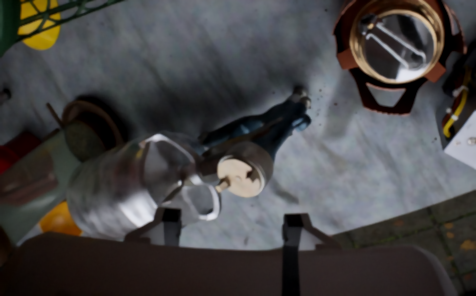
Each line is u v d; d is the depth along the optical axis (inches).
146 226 7.33
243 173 9.66
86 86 17.51
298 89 14.14
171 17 14.82
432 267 6.08
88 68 17.05
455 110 10.88
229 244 18.87
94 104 17.12
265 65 14.48
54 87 18.25
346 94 14.02
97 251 5.86
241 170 9.64
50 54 17.49
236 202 17.54
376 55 10.91
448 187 14.26
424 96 13.20
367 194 15.40
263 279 5.75
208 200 12.99
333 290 5.57
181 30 14.91
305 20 13.41
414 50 10.45
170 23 14.93
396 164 14.52
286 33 13.78
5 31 7.11
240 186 9.90
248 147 9.96
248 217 17.71
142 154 11.95
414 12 10.23
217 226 18.56
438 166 14.04
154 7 14.86
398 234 55.90
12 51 18.33
